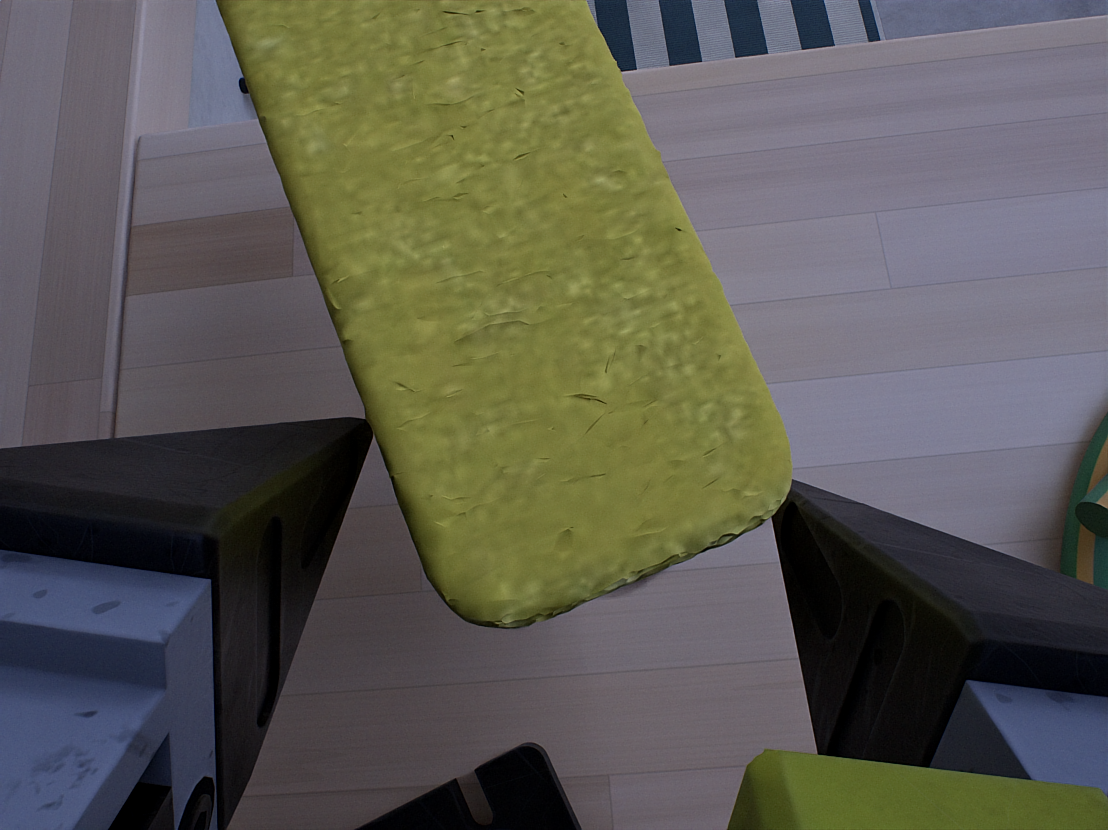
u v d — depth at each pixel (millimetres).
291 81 112
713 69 301
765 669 244
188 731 63
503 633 255
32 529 62
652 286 109
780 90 296
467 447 102
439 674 253
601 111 114
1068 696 65
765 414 106
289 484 81
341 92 112
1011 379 260
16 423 291
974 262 272
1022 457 253
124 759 52
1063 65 288
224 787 73
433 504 100
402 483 101
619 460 103
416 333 105
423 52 115
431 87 113
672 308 108
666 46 1375
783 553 113
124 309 300
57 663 57
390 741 249
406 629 258
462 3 117
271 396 284
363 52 114
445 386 104
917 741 71
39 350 298
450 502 100
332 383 283
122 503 64
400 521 267
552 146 112
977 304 268
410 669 255
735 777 237
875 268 275
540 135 113
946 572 80
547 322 107
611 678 248
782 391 267
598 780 241
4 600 58
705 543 102
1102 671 65
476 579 99
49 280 305
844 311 272
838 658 90
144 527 62
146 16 337
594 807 239
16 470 68
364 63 114
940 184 281
